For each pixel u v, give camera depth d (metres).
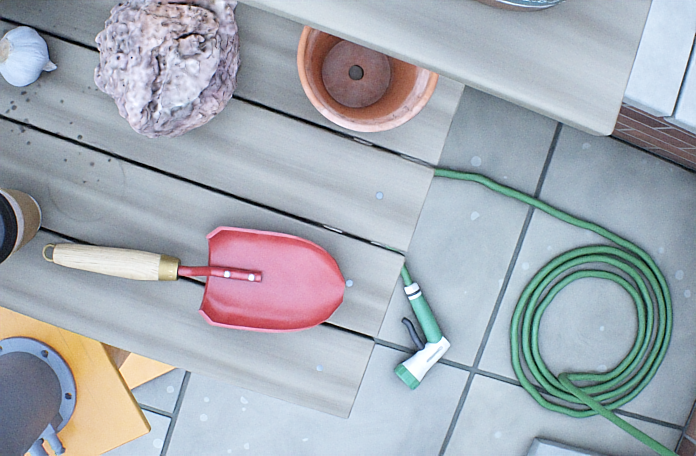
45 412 0.678
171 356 0.622
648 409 1.577
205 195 0.614
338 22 0.290
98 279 0.609
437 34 0.295
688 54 1.026
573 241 1.517
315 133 0.620
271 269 0.616
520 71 0.301
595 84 0.305
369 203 0.631
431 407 1.514
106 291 0.610
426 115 0.629
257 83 0.610
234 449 1.473
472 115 1.468
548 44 0.301
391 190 0.632
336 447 1.497
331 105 0.556
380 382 1.495
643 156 1.520
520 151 1.486
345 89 0.612
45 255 0.591
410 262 1.480
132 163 0.607
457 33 0.296
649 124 1.259
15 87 0.586
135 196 0.607
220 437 1.467
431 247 1.482
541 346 1.530
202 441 1.463
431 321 1.460
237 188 0.616
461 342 1.508
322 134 0.621
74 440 0.752
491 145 1.478
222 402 1.461
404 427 1.511
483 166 1.480
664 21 1.016
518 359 1.510
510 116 1.478
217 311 0.607
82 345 0.744
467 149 1.473
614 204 1.521
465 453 1.532
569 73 0.303
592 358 1.547
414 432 1.514
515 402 1.535
